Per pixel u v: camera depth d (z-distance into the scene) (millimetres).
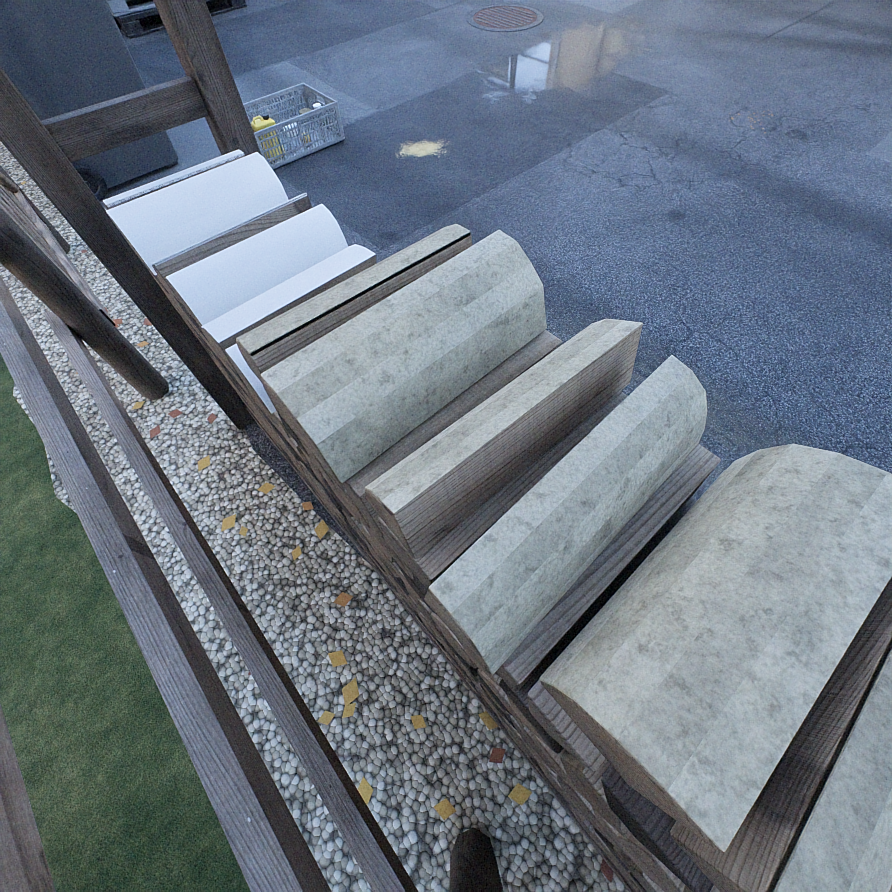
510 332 542
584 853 1043
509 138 2881
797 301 2009
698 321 1959
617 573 425
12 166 2822
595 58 3525
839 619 302
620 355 474
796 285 2066
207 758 532
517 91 3248
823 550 330
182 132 3030
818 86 3146
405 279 529
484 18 4046
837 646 293
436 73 3454
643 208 2427
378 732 1176
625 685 301
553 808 1087
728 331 1922
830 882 238
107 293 2153
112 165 2556
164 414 1755
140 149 2598
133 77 2386
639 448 400
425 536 412
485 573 335
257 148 1131
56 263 1576
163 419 1742
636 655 314
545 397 417
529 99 3173
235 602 974
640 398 416
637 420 405
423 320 477
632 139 2831
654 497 465
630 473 395
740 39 3639
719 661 295
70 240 2390
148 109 964
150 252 899
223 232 853
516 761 1138
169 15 886
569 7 4165
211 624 1333
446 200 2519
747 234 2279
